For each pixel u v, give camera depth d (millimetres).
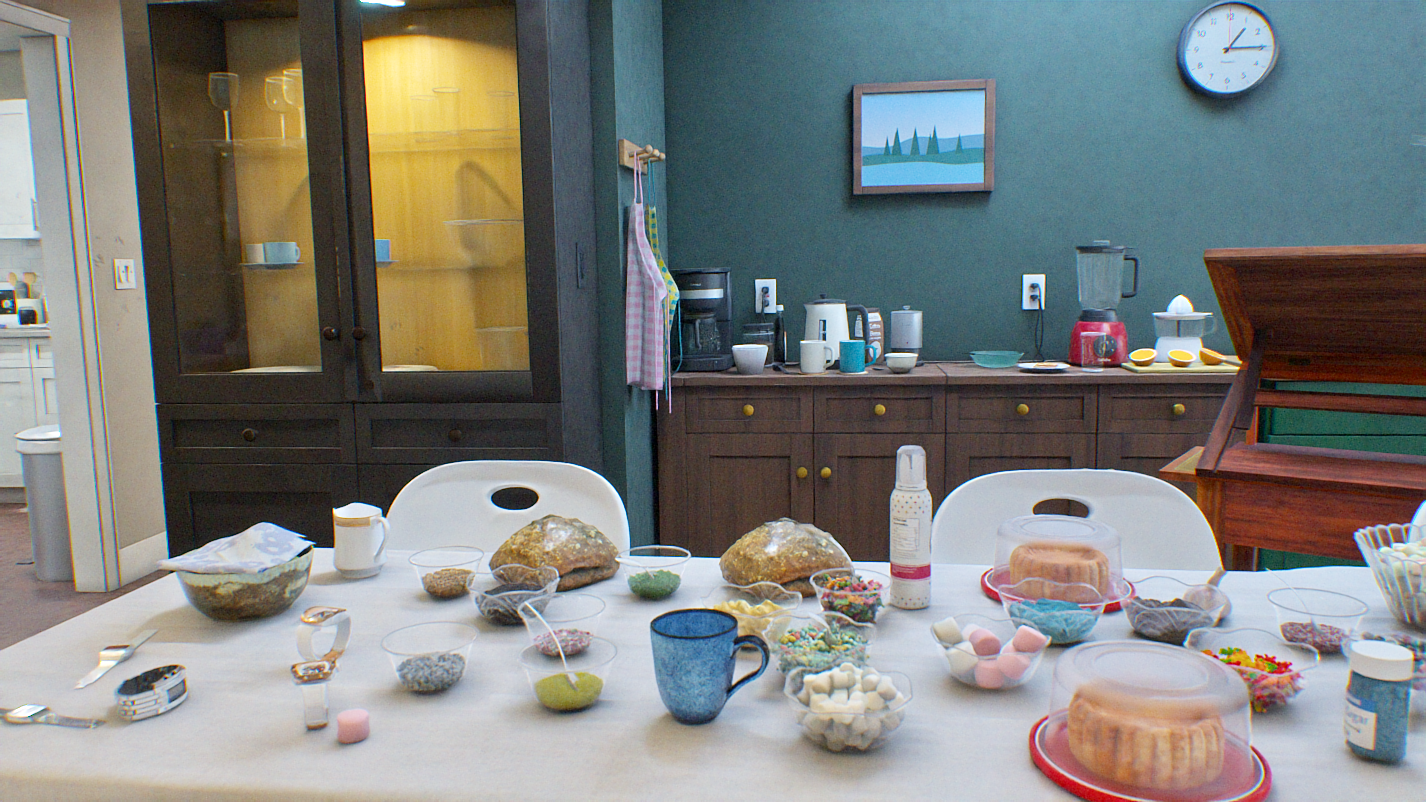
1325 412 3015
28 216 5557
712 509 3306
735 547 1472
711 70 3538
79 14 3840
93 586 3972
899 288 3555
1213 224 3407
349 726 1014
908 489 1360
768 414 3245
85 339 3850
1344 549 2132
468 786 931
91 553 3955
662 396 3270
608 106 2773
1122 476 1729
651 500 3293
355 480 2546
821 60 3490
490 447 2501
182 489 2605
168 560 1357
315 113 2439
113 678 1196
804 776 937
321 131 2443
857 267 3563
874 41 3461
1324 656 1190
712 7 3510
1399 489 2045
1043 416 3144
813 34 3482
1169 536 1696
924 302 3551
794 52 3497
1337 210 3356
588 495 1871
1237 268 2246
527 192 2402
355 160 2442
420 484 1920
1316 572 1496
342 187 2446
